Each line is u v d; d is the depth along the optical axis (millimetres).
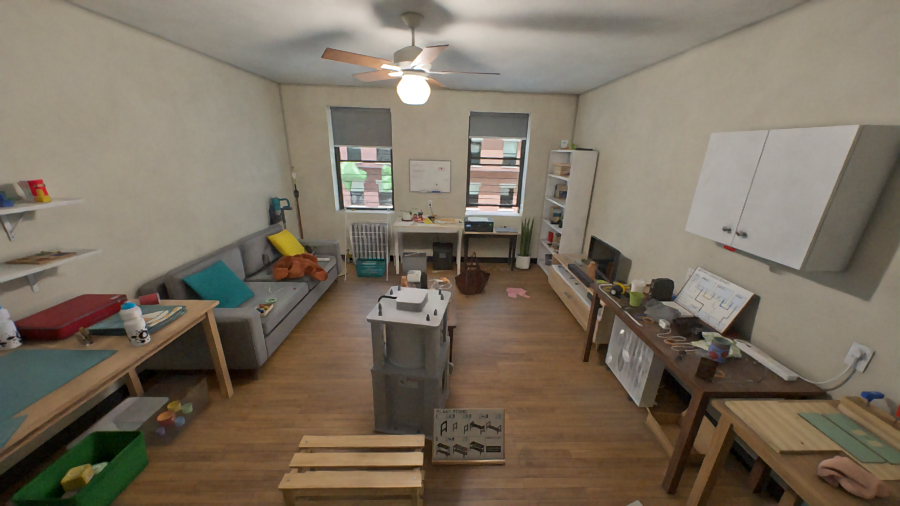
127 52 2201
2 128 1589
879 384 1298
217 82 3064
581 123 4234
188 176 2740
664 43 2238
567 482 1751
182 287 2355
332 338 2984
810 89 1565
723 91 2059
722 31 1991
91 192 1993
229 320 2202
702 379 1516
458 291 4044
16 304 1653
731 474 1823
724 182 1794
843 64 1436
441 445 1846
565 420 2154
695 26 1927
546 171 4654
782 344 1673
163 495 1625
